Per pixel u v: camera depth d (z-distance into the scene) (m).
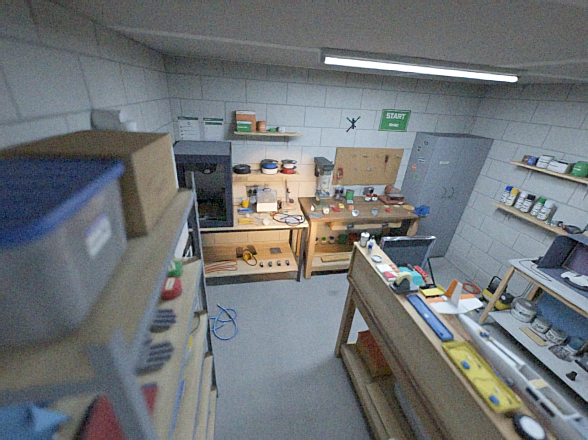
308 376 2.132
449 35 0.990
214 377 1.875
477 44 1.103
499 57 1.358
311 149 3.098
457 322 1.613
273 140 2.958
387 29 0.968
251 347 2.338
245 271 2.998
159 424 0.687
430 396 1.164
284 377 2.112
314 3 0.745
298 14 0.861
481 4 0.663
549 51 1.137
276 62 2.371
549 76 1.968
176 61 2.433
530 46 1.071
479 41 1.049
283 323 2.602
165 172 0.969
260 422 1.815
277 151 3.028
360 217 2.923
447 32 0.950
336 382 2.103
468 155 3.117
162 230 0.833
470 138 3.012
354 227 3.018
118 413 0.458
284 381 2.083
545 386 1.034
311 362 2.245
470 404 0.960
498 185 3.067
